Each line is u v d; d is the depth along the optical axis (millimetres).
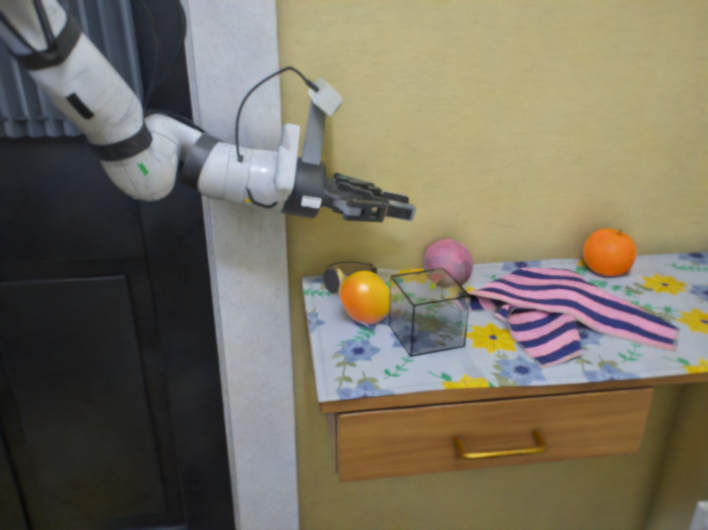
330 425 863
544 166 986
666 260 1068
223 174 792
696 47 937
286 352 1045
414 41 876
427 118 926
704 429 1179
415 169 958
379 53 876
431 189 976
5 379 1144
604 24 903
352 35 861
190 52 903
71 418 1192
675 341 856
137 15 905
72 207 1012
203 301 1117
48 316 1095
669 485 1295
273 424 1106
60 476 1247
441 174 967
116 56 906
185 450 1255
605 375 792
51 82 652
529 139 963
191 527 1346
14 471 1232
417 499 1263
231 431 1125
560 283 938
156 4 902
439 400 772
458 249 943
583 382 791
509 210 1011
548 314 897
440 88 909
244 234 943
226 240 944
